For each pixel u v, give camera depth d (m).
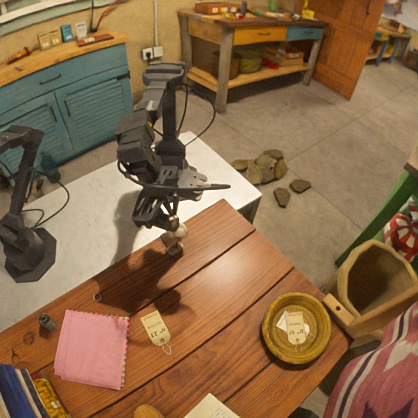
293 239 1.311
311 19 1.942
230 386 0.463
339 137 1.945
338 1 1.864
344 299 0.680
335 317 0.543
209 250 0.671
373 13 1.651
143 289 0.596
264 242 0.692
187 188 0.376
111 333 0.514
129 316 0.555
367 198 1.524
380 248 0.807
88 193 0.898
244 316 0.564
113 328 0.522
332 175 1.638
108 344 0.498
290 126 1.978
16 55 1.098
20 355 0.454
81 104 1.383
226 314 0.567
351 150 1.845
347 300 0.678
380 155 1.849
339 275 0.737
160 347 0.512
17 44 1.126
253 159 1.685
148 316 0.553
